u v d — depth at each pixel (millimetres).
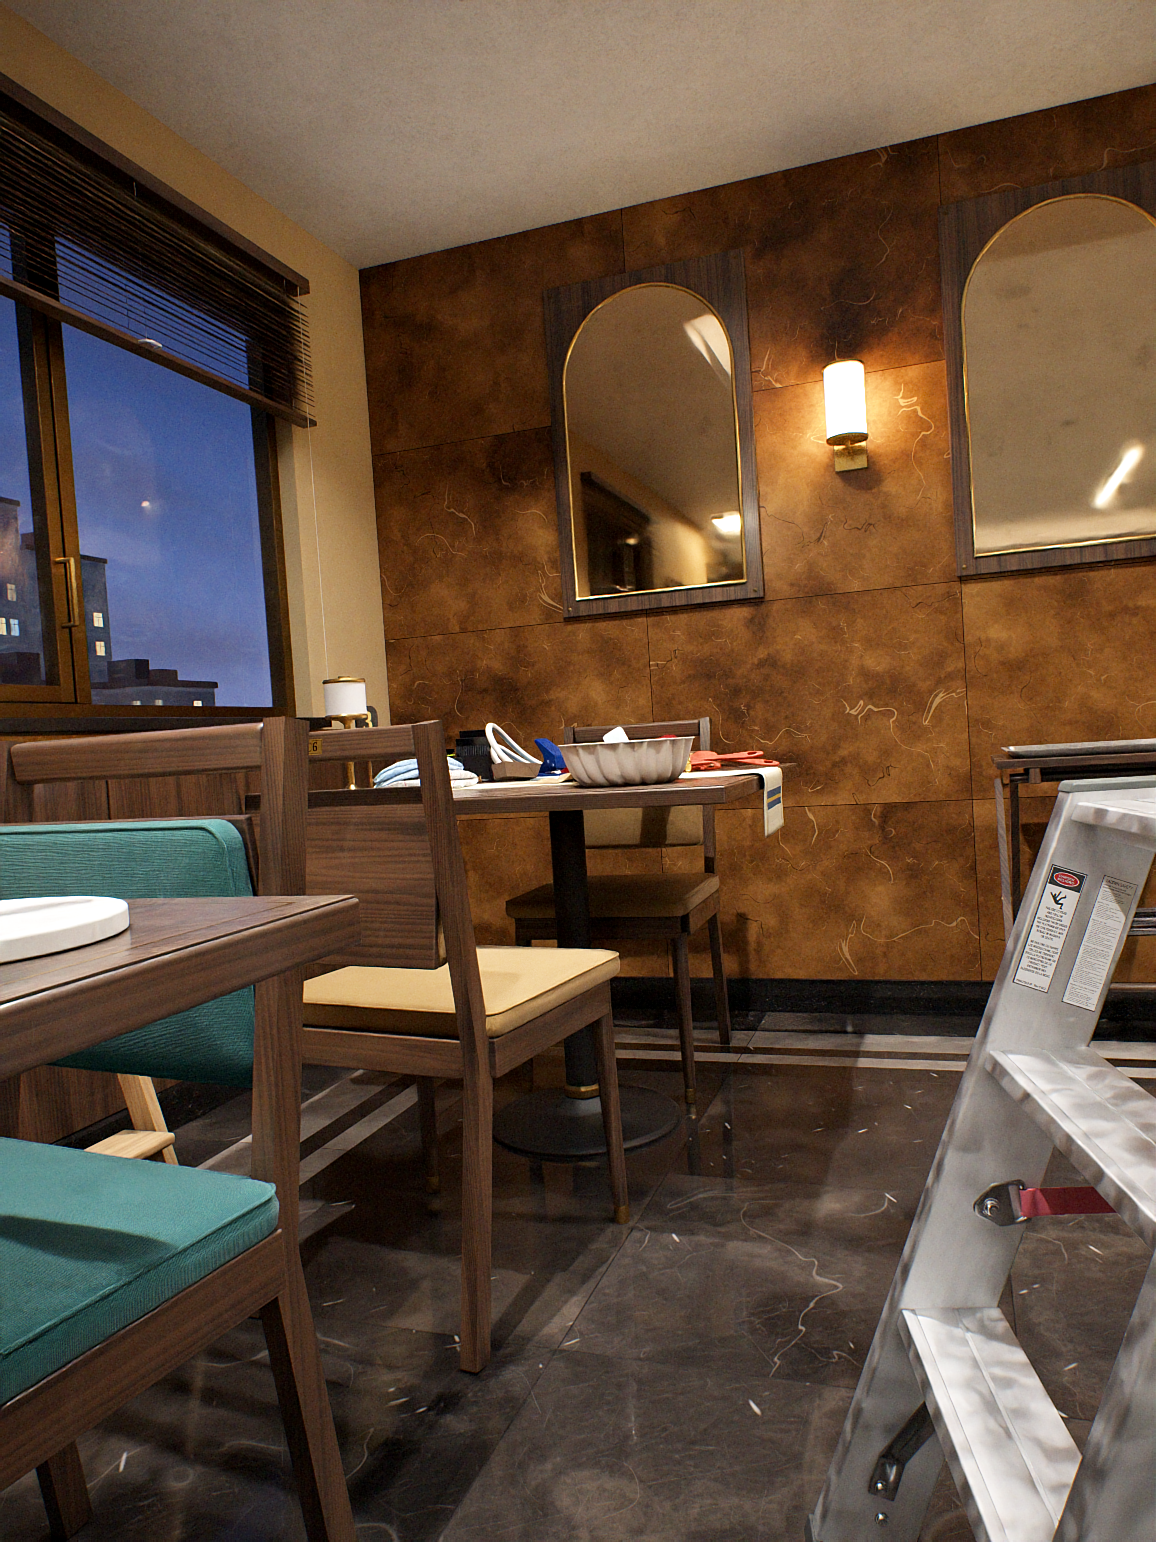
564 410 3257
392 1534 1149
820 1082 2512
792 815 3127
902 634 3000
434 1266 1738
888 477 2990
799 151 2946
